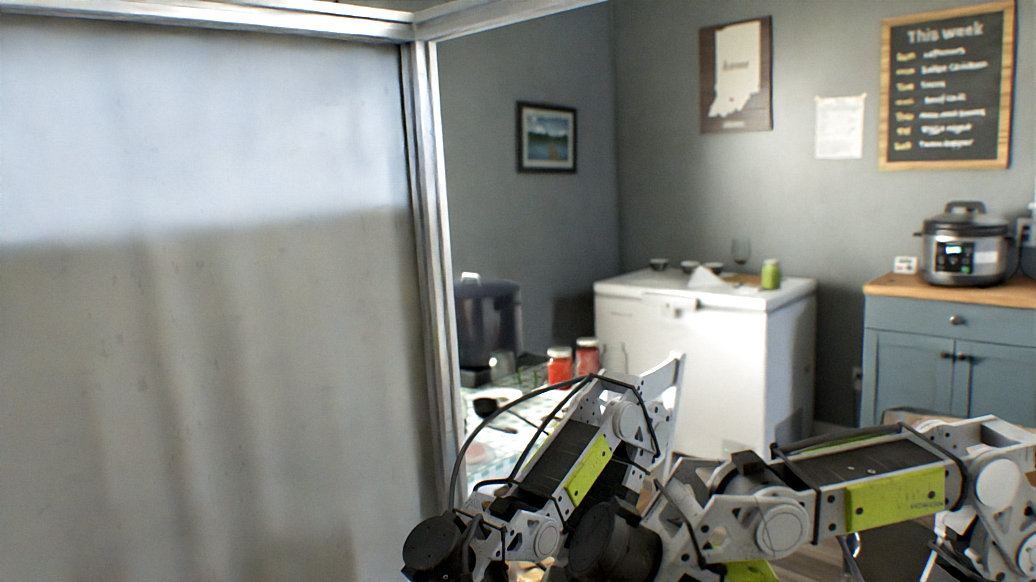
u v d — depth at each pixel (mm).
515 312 2403
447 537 690
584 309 4124
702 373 3277
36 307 766
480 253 3494
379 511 1139
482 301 2311
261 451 972
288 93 960
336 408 1057
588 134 4009
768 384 3083
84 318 799
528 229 3725
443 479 1197
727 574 537
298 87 969
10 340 752
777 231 3584
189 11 808
